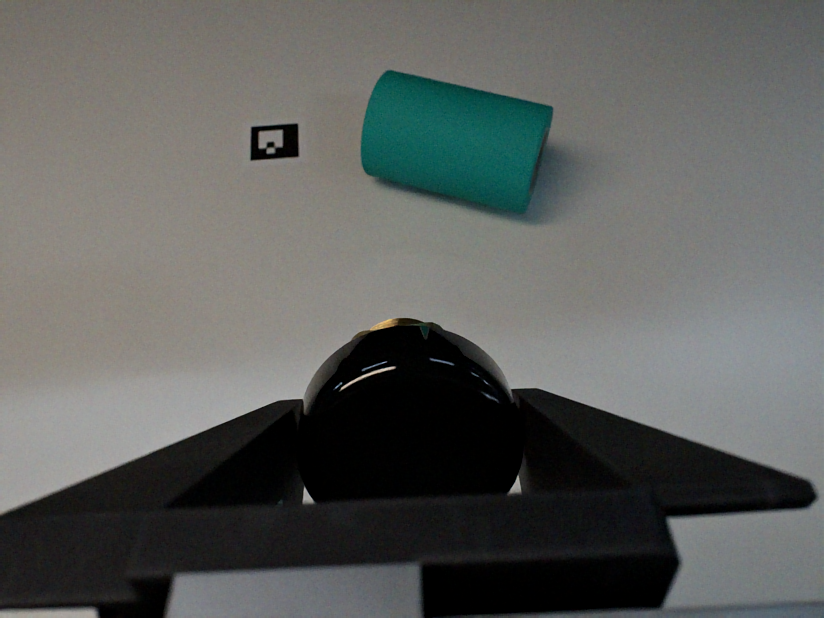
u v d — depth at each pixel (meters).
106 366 0.407
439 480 0.145
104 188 0.480
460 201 0.473
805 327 0.419
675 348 0.412
